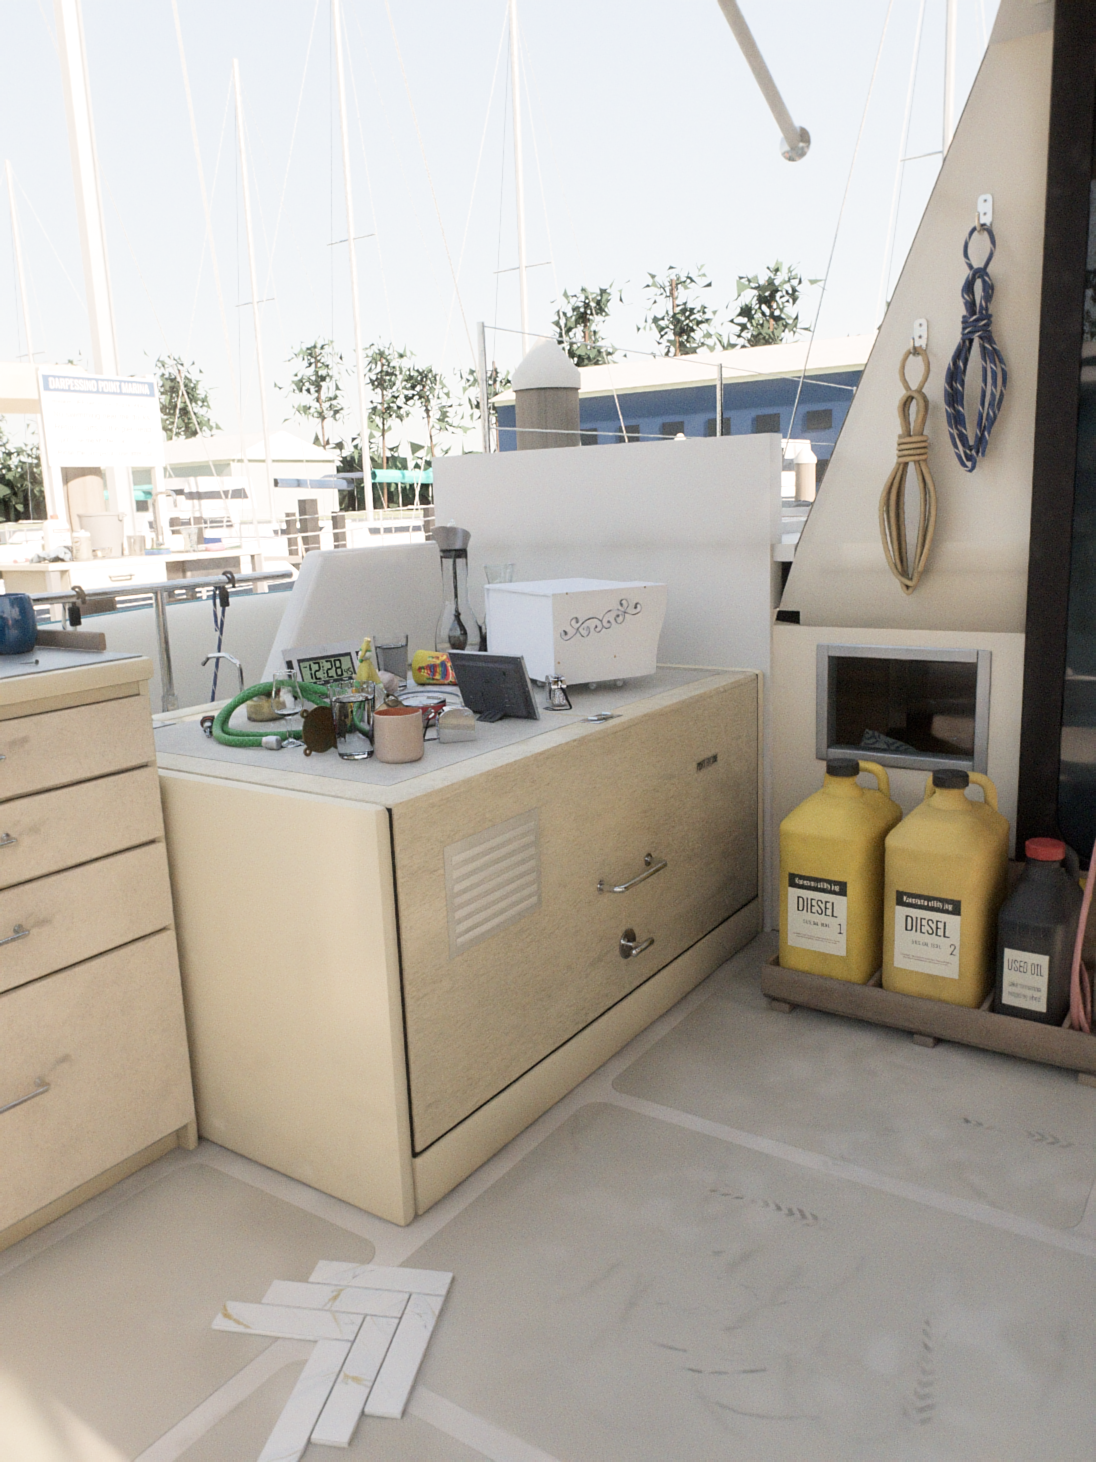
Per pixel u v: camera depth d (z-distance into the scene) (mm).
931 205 2253
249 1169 1844
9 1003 1588
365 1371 1391
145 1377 1407
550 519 2889
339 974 1643
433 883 1657
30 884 1601
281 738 2008
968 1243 1593
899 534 2386
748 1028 2256
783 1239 1617
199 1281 1578
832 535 2493
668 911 2304
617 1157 1834
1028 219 2159
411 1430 1310
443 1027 1705
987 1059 2098
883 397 2375
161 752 1962
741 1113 1949
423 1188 1696
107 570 4460
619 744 2082
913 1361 1383
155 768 1761
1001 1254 1568
